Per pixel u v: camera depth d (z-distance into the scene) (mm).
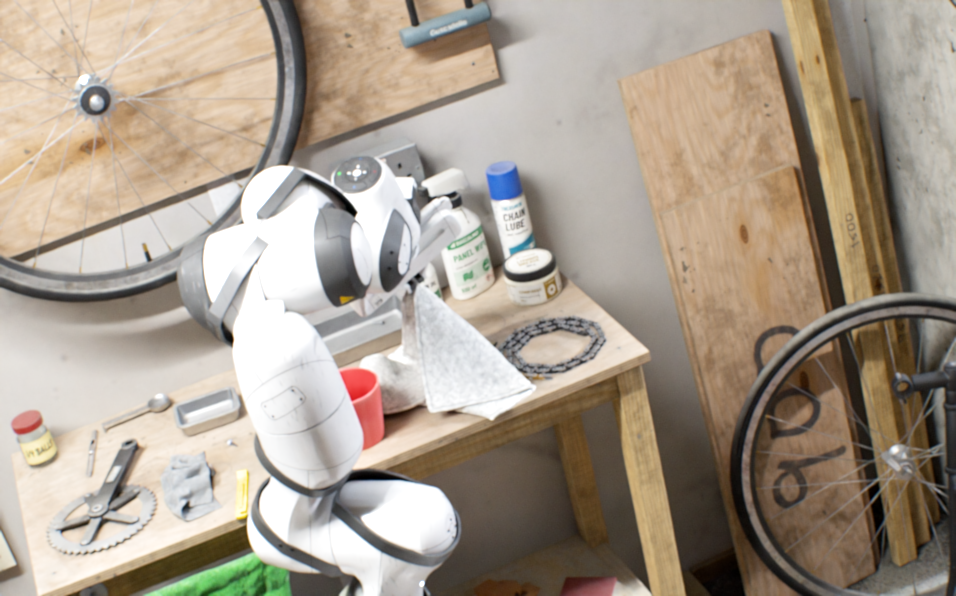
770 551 2895
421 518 1697
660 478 2474
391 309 2640
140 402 2569
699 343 2791
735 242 2766
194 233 2491
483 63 2542
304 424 1619
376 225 2013
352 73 2467
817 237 2946
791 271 2817
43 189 2354
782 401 2877
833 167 2750
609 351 2372
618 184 2741
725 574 3171
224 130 2312
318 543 1728
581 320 2462
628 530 3053
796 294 2832
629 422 2408
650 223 2796
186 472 2279
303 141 2481
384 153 2510
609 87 2660
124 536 2206
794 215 2792
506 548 2961
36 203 2358
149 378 2559
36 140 2320
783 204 2779
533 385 2336
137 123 2370
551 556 2925
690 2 2653
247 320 1624
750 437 2834
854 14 2784
